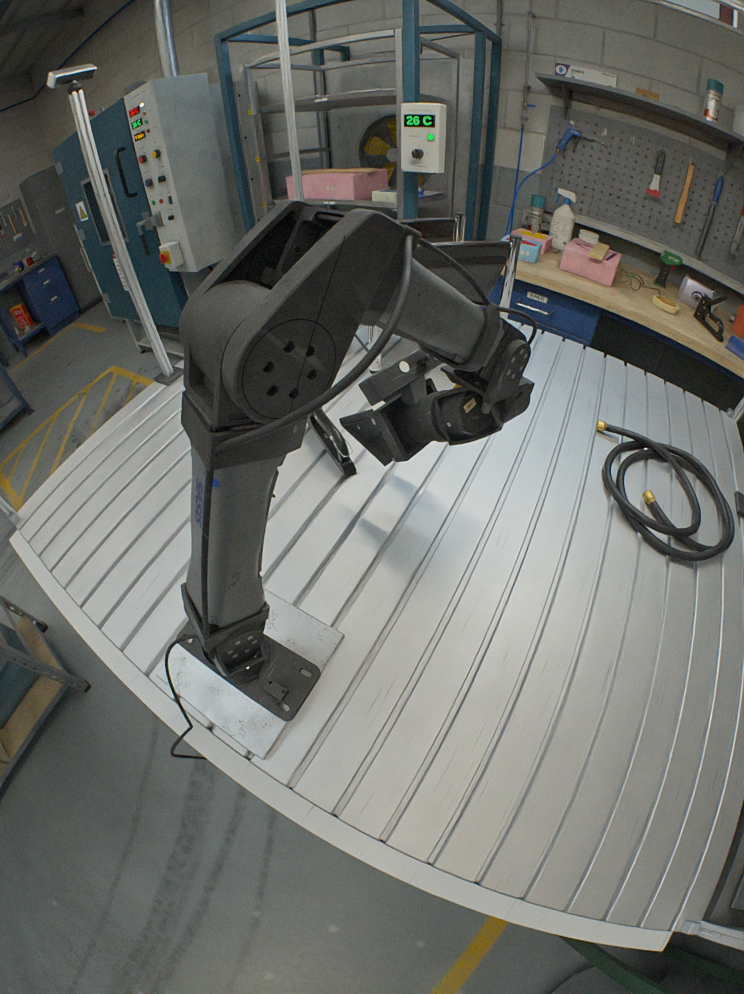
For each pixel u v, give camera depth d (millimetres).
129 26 794
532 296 1130
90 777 997
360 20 775
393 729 405
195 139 1026
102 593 507
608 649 440
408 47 509
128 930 675
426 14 675
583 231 1173
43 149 1946
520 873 298
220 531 245
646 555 515
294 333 163
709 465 623
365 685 435
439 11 644
